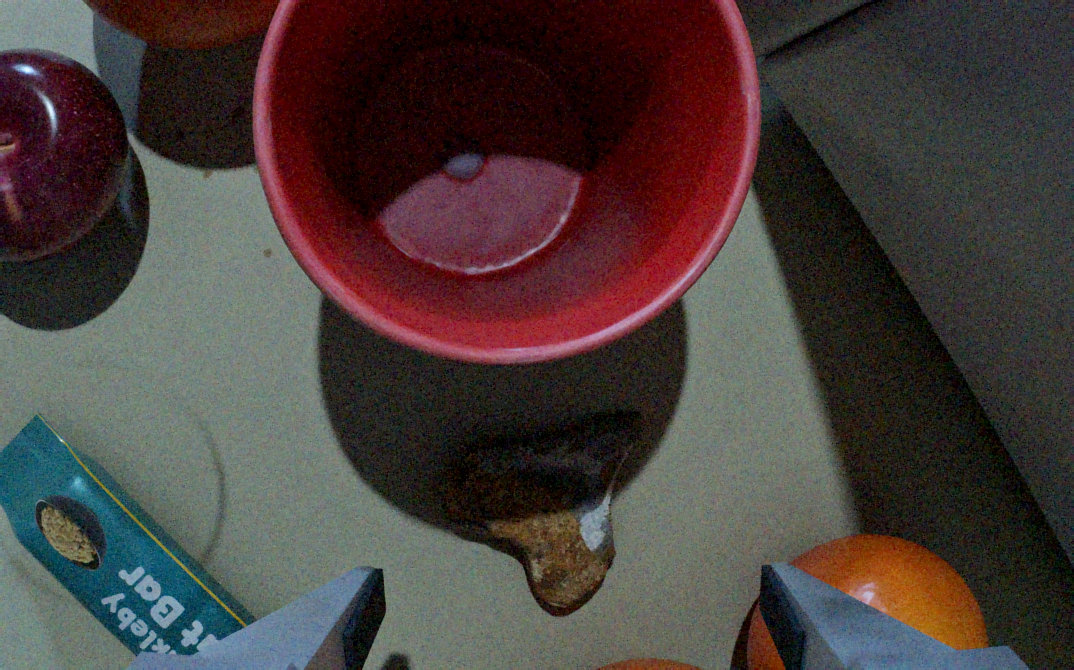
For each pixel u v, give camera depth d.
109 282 0.256
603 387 0.285
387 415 0.273
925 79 0.202
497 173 0.265
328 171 0.222
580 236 0.258
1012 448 0.291
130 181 0.255
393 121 0.260
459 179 0.263
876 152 0.245
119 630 0.244
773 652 0.253
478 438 0.279
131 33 0.213
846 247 0.296
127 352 0.258
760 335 0.293
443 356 0.179
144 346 0.259
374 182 0.260
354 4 0.198
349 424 0.272
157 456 0.262
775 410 0.296
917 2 0.185
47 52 0.217
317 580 0.273
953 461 0.310
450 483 0.267
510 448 0.271
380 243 0.254
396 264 0.244
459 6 0.237
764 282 0.292
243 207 0.261
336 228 0.204
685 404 0.290
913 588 0.242
